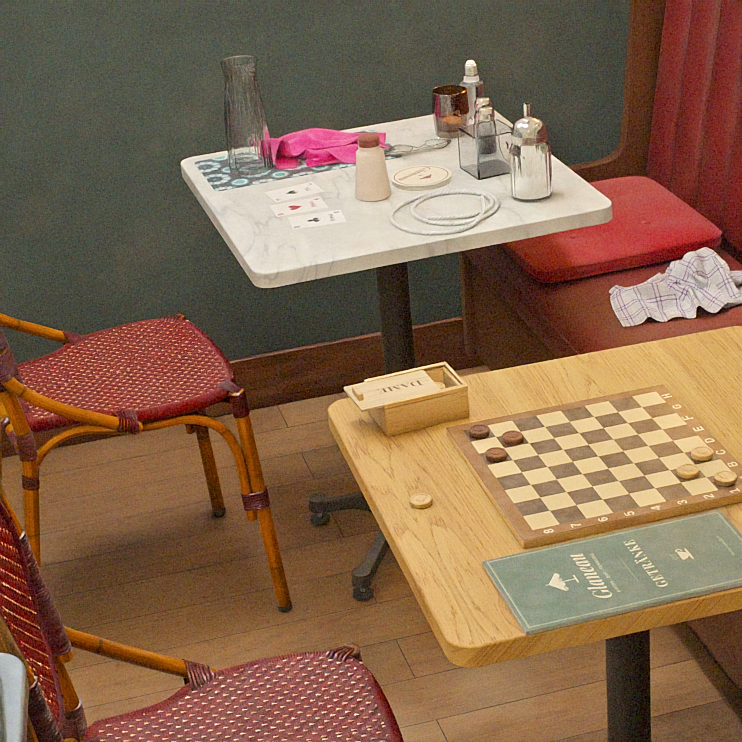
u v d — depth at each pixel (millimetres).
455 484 2218
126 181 3804
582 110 4016
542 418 2329
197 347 3315
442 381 2427
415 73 3878
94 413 3037
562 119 4012
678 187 3782
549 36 3925
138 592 3438
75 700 2332
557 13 3908
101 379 3230
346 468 3810
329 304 4044
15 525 2209
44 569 3540
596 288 3405
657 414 2313
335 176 3247
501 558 2047
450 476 2237
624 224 3557
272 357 4046
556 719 2986
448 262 4080
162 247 3884
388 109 3894
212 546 3569
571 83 3983
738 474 2161
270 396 4083
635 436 2266
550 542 2076
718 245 3513
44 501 3785
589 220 3005
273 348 4051
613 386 2420
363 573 3331
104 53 3682
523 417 2335
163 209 3851
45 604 2254
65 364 3296
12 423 3028
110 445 3988
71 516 3719
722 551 2022
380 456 2297
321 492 3727
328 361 4087
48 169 3749
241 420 3163
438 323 4123
